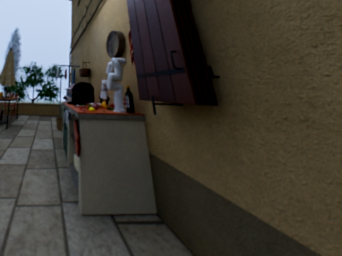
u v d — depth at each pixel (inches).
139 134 53.63
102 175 48.87
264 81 25.36
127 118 54.48
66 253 34.59
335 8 19.38
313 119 20.51
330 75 19.46
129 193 47.89
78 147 49.57
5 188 56.39
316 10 20.77
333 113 19.11
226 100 30.57
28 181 61.28
